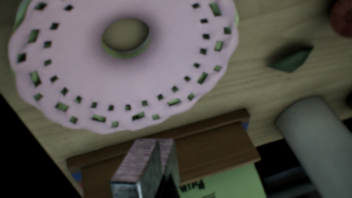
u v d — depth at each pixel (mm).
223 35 229
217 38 232
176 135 376
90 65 236
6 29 211
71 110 243
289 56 317
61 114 238
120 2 199
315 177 392
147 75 264
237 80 346
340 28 279
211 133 381
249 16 274
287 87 394
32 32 182
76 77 232
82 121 253
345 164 366
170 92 273
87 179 346
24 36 175
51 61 208
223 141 373
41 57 197
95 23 210
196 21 221
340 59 381
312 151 396
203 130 381
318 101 428
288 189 643
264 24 288
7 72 239
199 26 226
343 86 442
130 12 216
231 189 371
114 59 249
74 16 190
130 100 268
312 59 361
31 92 208
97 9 196
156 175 141
